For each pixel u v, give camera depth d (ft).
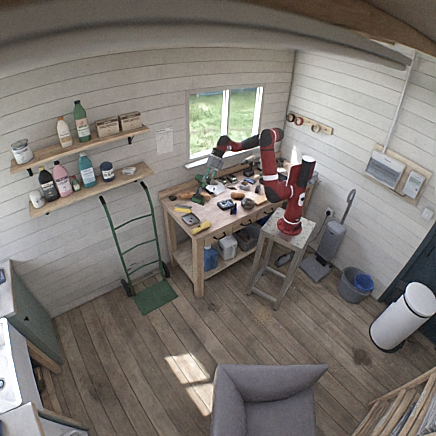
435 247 5.811
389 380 5.811
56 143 4.672
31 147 4.357
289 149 9.198
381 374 5.995
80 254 6.593
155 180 6.889
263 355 6.703
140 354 6.559
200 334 7.174
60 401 5.178
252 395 4.196
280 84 7.635
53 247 5.913
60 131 4.268
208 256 7.610
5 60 0.518
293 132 8.723
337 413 5.289
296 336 7.156
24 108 3.863
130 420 5.122
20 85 3.579
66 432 3.688
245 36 0.965
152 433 4.933
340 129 7.142
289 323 7.506
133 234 7.458
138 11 0.656
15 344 3.868
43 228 5.467
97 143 4.669
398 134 5.683
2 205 4.504
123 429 4.919
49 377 5.224
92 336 6.813
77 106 4.230
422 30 1.819
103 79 4.551
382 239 7.228
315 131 7.941
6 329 3.840
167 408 5.466
